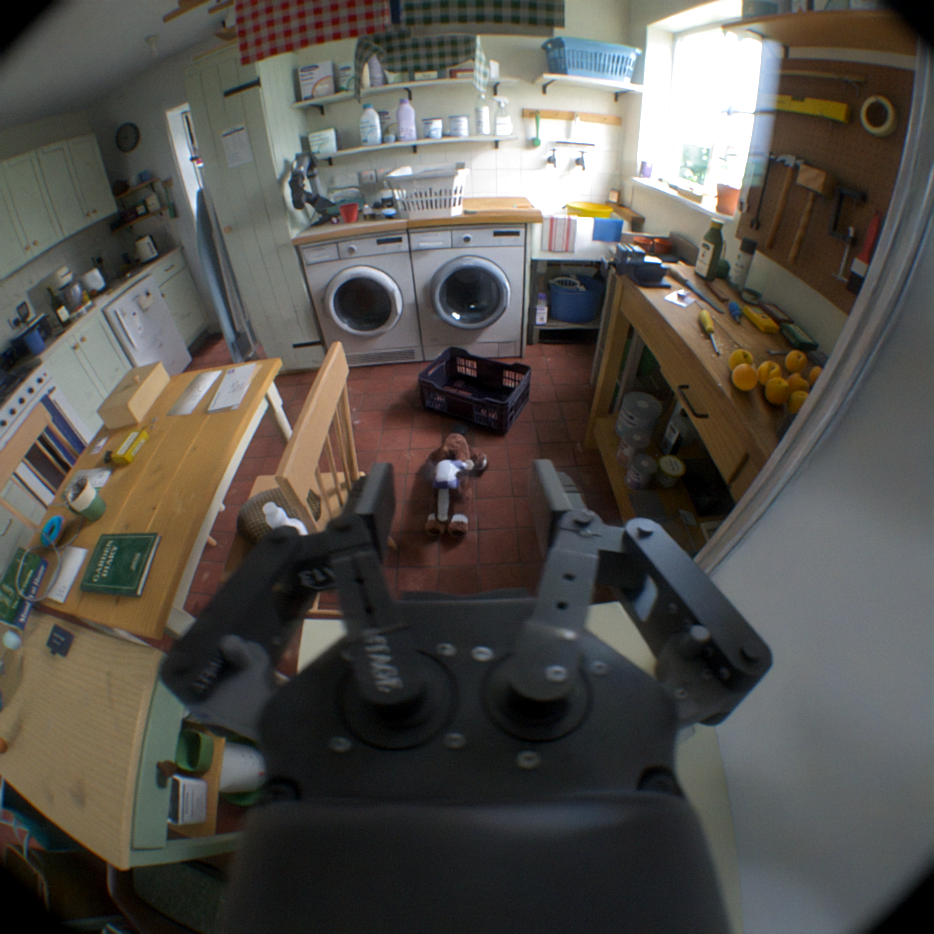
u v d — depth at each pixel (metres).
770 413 0.625
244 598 0.081
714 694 0.063
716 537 0.437
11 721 0.328
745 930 0.177
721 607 0.076
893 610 0.183
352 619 0.072
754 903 0.197
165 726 0.482
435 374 2.042
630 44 1.286
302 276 1.891
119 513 0.716
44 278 1.324
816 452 0.286
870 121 0.351
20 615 0.472
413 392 2.167
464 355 2.080
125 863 0.238
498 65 1.406
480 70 1.005
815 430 0.265
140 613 0.550
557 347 2.445
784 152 0.693
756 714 0.343
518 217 1.685
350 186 1.966
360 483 0.140
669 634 0.085
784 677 0.309
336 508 1.074
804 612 0.296
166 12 0.664
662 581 0.088
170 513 0.716
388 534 0.138
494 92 1.596
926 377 0.154
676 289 1.025
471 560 1.441
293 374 2.387
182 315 2.519
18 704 0.363
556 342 2.452
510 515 1.574
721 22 0.742
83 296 1.670
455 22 0.632
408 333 2.208
